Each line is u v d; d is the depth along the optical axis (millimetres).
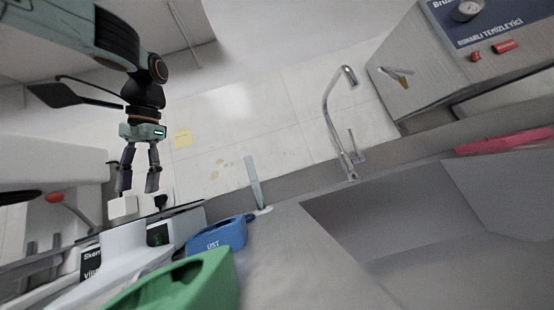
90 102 204
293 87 711
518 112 628
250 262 191
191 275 158
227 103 706
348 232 444
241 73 737
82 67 737
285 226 280
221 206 594
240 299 135
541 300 84
